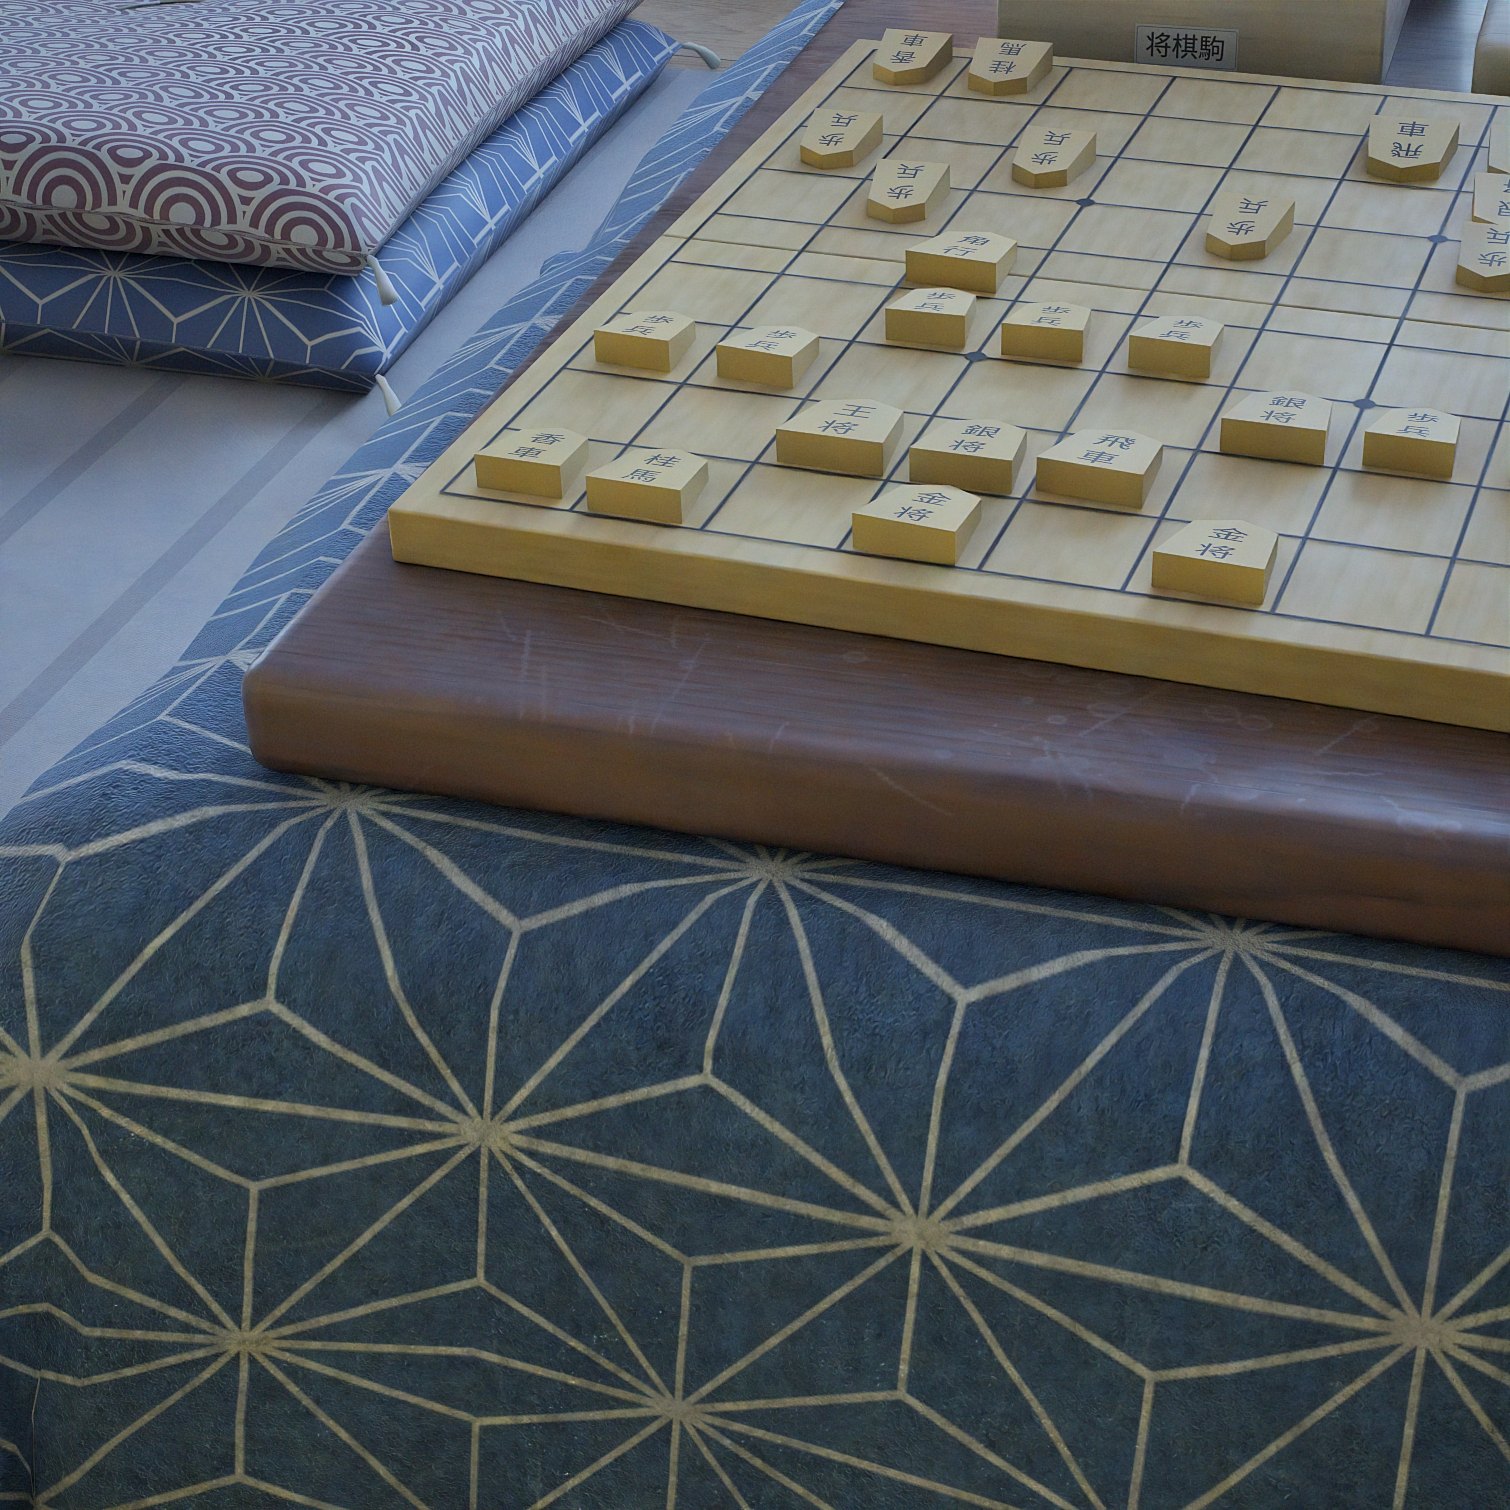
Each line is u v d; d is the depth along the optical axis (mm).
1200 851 626
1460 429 735
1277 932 635
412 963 661
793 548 693
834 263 837
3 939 691
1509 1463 590
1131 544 690
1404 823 615
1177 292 812
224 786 696
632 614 700
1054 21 995
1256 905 629
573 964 654
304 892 672
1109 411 750
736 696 666
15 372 1795
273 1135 667
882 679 670
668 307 814
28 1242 683
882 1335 629
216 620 798
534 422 755
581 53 2027
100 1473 681
